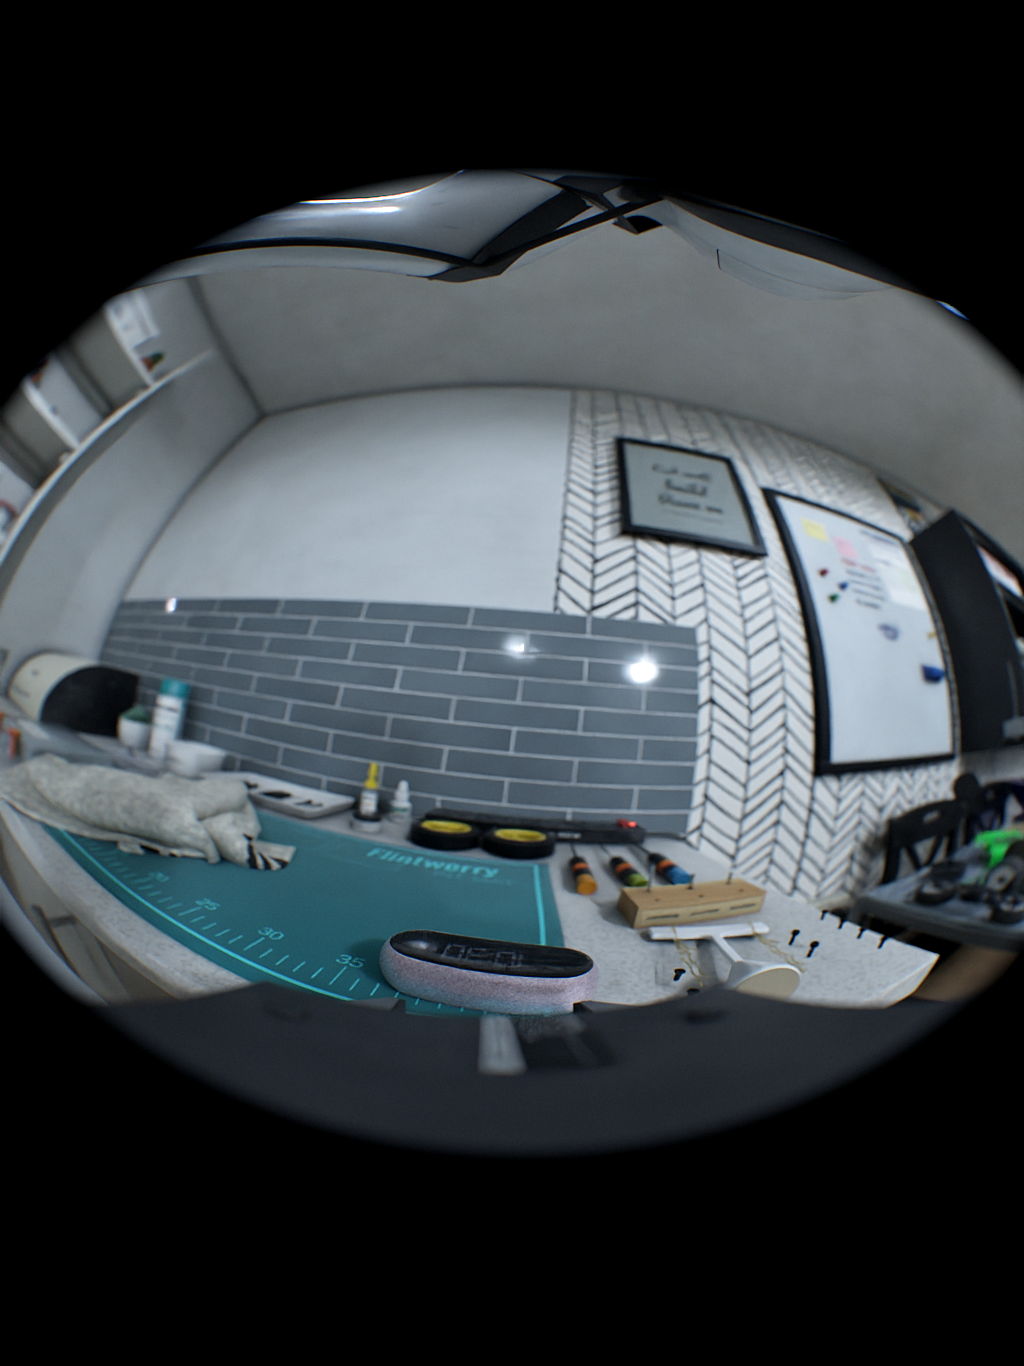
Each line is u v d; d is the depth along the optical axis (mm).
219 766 465
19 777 80
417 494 740
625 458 750
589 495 737
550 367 841
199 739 552
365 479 766
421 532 701
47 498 258
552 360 807
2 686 237
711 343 603
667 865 308
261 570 680
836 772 517
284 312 429
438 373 876
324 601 646
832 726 555
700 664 609
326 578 667
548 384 926
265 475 804
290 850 252
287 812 384
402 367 832
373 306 510
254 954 89
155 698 576
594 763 553
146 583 688
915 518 813
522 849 362
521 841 371
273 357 647
